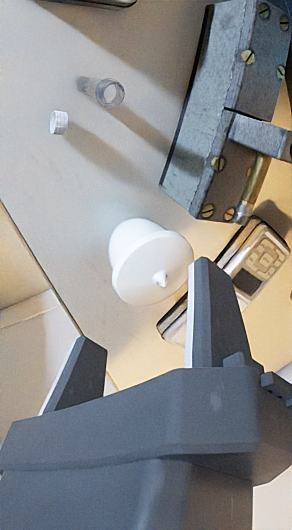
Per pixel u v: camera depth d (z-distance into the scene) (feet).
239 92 0.433
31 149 0.602
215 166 0.468
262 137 0.381
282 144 0.343
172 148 0.603
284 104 0.593
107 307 0.720
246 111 0.442
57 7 0.533
